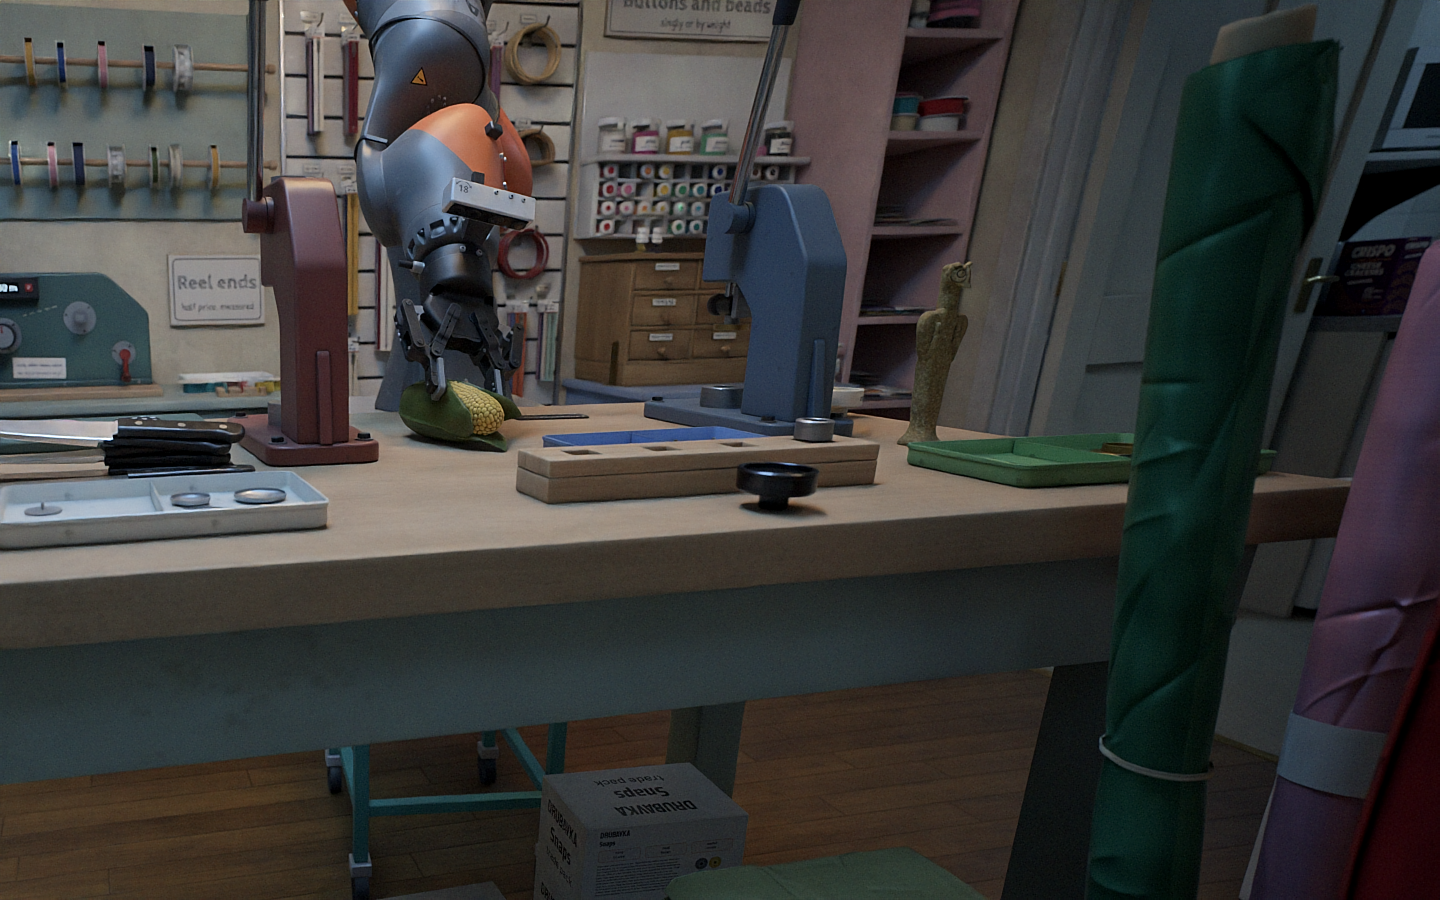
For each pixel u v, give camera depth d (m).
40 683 0.567
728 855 1.114
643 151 2.710
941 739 2.279
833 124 2.709
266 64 2.527
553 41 2.606
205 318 2.660
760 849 1.841
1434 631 0.433
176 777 2.146
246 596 0.542
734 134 2.847
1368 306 2.920
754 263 0.972
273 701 0.604
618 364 2.689
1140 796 0.614
